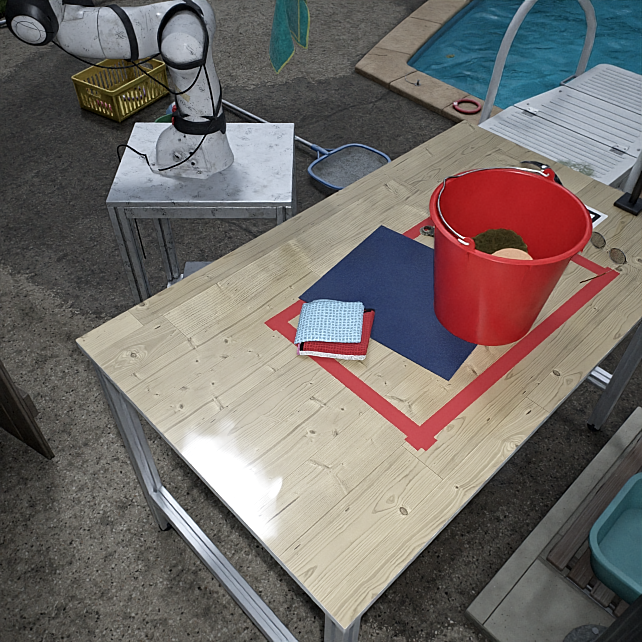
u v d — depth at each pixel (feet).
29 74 11.893
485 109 9.681
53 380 6.891
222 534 5.702
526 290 3.505
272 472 3.314
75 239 8.559
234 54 12.617
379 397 3.659
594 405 6.747
